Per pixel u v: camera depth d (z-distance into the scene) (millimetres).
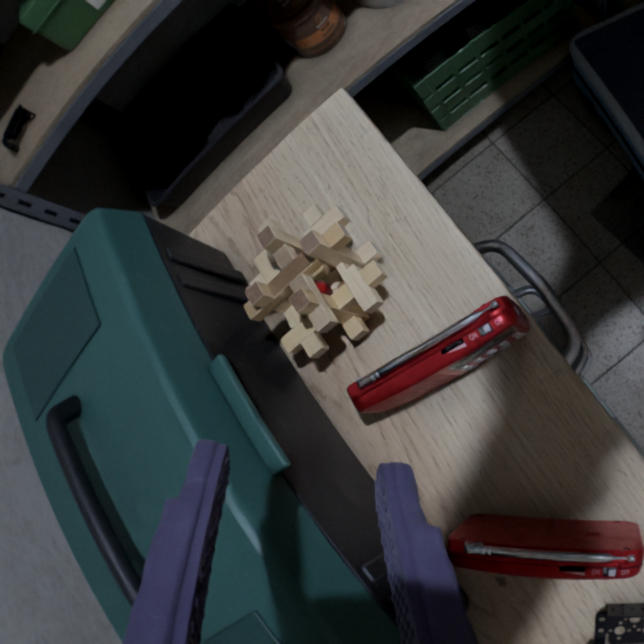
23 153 509
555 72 1323
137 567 244
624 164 1236
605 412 354
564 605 330
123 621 240
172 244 360
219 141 826
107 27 504
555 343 1056
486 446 368
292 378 390
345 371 403
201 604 100
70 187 709
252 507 242
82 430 271
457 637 104
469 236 1293
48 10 446
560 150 1280
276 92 831
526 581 341
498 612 340
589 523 330
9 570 266
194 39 888
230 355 329
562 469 352
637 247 1193
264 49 826
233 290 395
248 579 226
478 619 342
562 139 1284
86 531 258
